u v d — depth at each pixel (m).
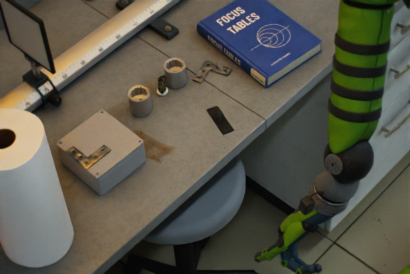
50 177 1.410
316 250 2.518
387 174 2.675
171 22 1.917
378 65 1.248
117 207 1.609
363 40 1.226
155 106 1.762
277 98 1.757
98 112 1.685
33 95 1.746
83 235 1.573
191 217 1.937
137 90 1.744
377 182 2.533
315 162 2.272
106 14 1.947
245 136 1.699
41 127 1.370
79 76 1.829
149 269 2.416
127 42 1.885
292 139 2.286
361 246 2.517
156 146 1.696
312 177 2.328
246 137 1.699
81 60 1.802
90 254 1.547
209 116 1.737
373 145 2.339
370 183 2.489
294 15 1.909
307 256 2.507
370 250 2.506
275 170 2.449
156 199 1.615
